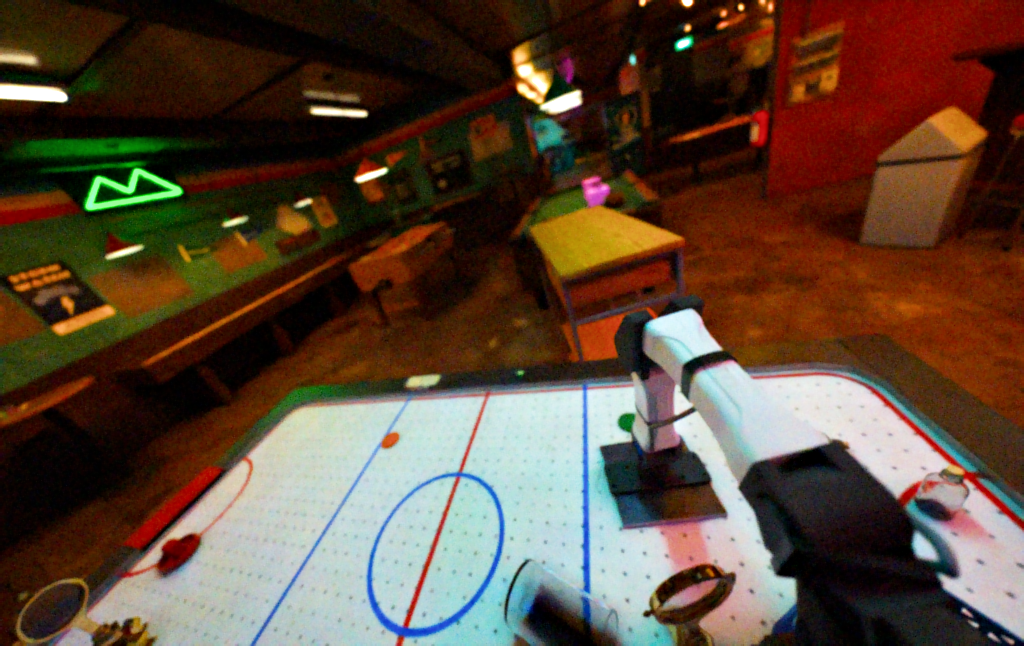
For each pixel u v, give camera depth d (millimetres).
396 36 2325
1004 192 2229
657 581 528
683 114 8760
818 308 2028
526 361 2513
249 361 4341
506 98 5111
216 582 782
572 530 635
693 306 381
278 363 4214
